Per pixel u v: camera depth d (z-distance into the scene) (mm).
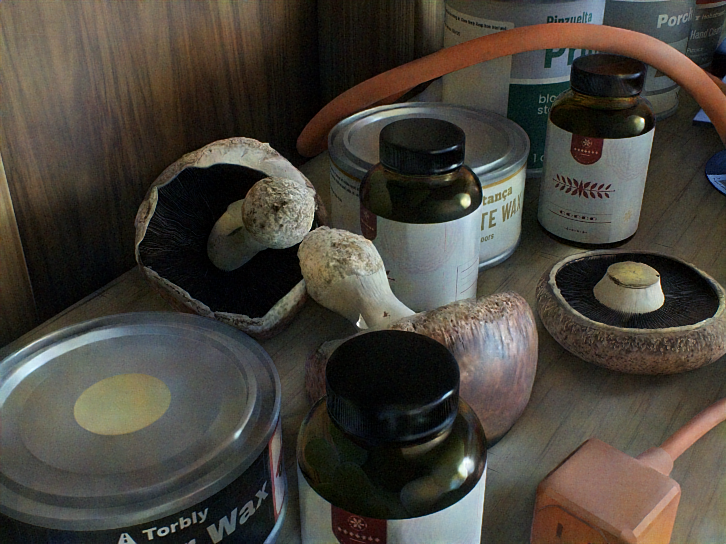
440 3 954
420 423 255
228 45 686
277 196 406
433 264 423
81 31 564
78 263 617
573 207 520
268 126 757
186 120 669
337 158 505
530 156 611
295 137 795
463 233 421
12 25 521
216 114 696
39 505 295
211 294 452
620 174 505
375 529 262
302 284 447
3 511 294
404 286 430
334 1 751
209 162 456
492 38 504
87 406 334
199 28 653
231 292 458
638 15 655
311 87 795
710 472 376
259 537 333
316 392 349
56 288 606
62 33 552
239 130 726
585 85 494
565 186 517
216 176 464
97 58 581
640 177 514
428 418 256
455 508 265
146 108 631
